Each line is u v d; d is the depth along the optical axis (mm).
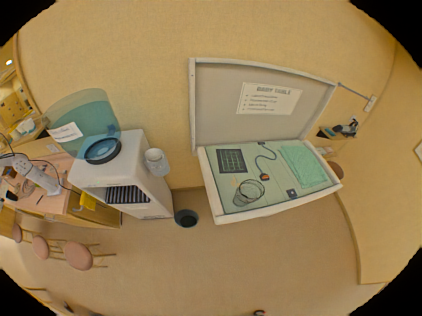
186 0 163
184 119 671
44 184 444
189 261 923
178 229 1144
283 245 999
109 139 577
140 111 582
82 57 279
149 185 625
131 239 1029
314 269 723
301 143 833
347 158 1166
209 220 1219
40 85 282
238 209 532
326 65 411
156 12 200
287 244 1001
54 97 371
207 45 362
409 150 339
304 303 373
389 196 552
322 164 696
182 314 448
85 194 644
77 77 346
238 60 393
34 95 302
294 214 1231
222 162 698
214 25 282
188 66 419
